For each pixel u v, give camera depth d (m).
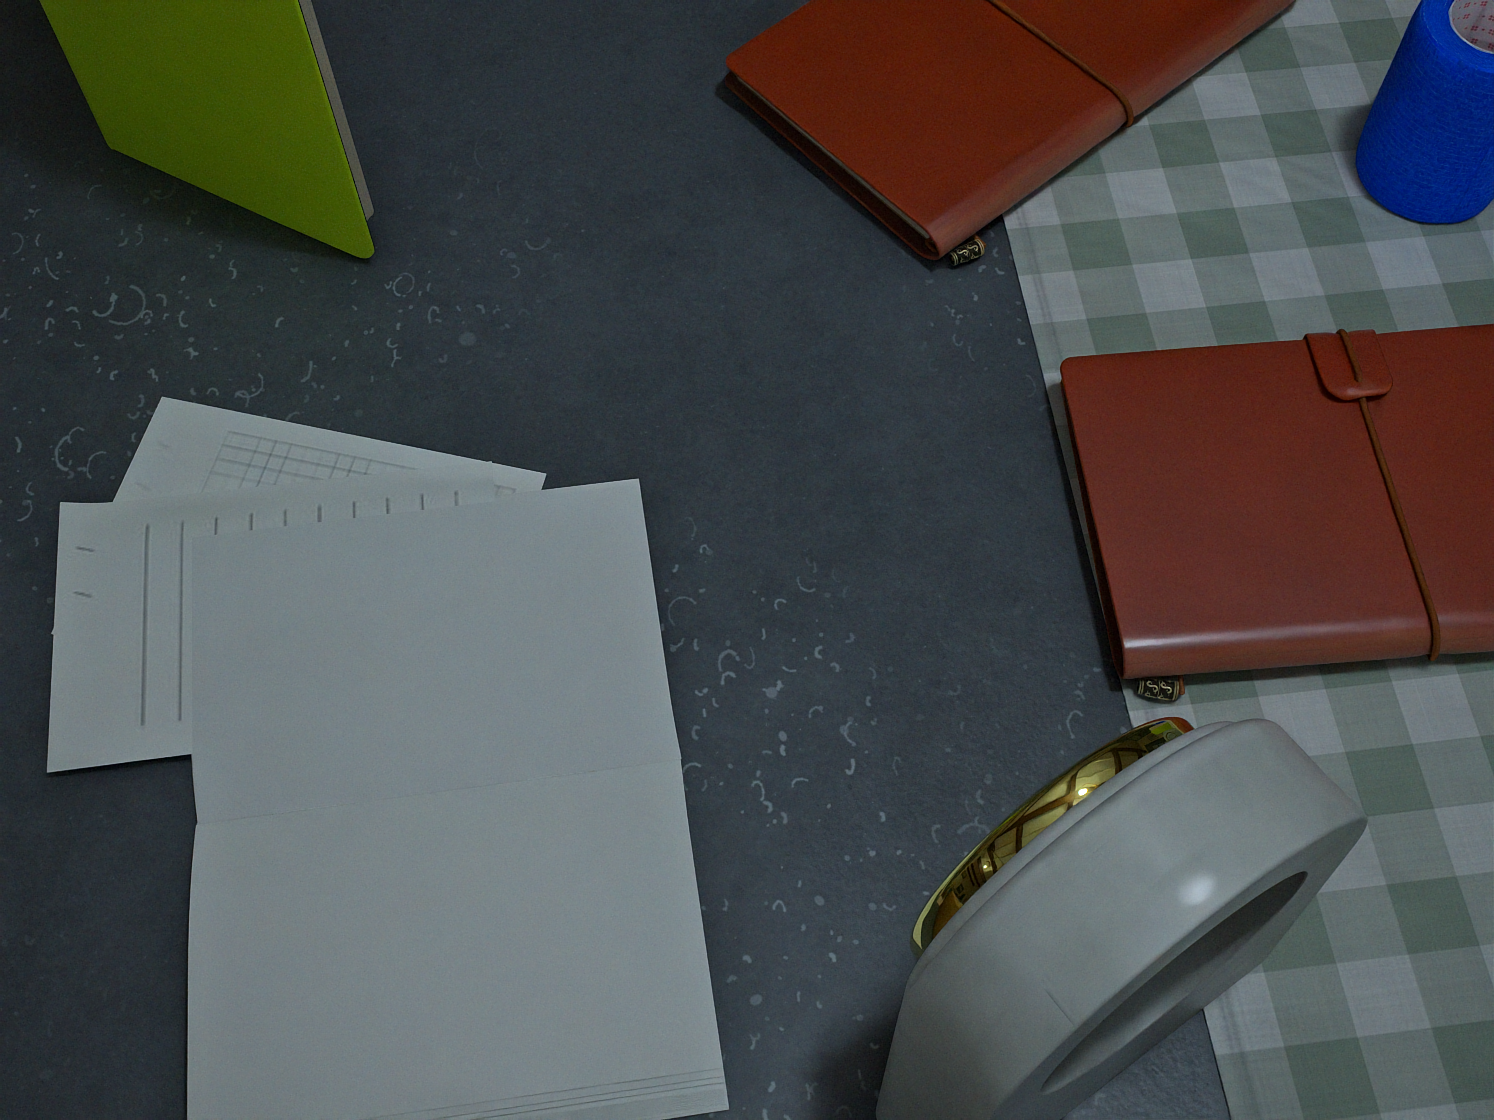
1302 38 0.727
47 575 0.606
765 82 0.690
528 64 0.719
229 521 0.612
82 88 0.668
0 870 0.556
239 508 0.616
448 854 0.553
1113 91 0.688
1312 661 0.580
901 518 0.618
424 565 0.604
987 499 0.622
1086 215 0.682
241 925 0.540
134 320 0.657
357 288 0.665
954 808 0.567
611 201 0.685
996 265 0.671
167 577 0.601
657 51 0.723
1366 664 0.591
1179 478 0.605
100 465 0.627
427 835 0.557
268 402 0.640
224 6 0.578
